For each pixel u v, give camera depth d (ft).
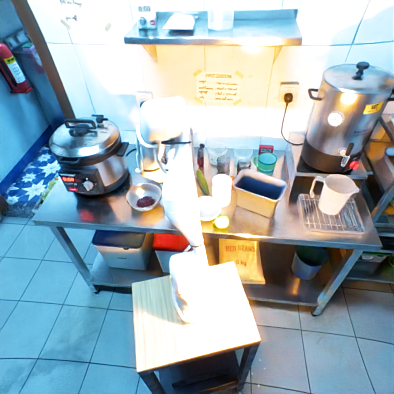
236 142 5.227
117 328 5.741
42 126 10.060
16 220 7.790
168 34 3.473
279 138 5.063
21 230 7.548
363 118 3.443
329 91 3.442
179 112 2.115
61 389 5.106
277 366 5.193
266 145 4.877
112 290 6.299
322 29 3.800
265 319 5.762
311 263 5.918
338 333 5.545
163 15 3.850
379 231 4.923
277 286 5.647
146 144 2.322
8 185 8.662
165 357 3.020
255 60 4.167
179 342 3.115
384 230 4.934
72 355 5.440
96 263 6.144
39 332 5.754
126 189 4.642
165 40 3.425
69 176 4.139
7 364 5.438
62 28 4.177
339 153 3.805
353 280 6.274
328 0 3.591
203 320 3.266
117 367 5.270
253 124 4.920
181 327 3.222
